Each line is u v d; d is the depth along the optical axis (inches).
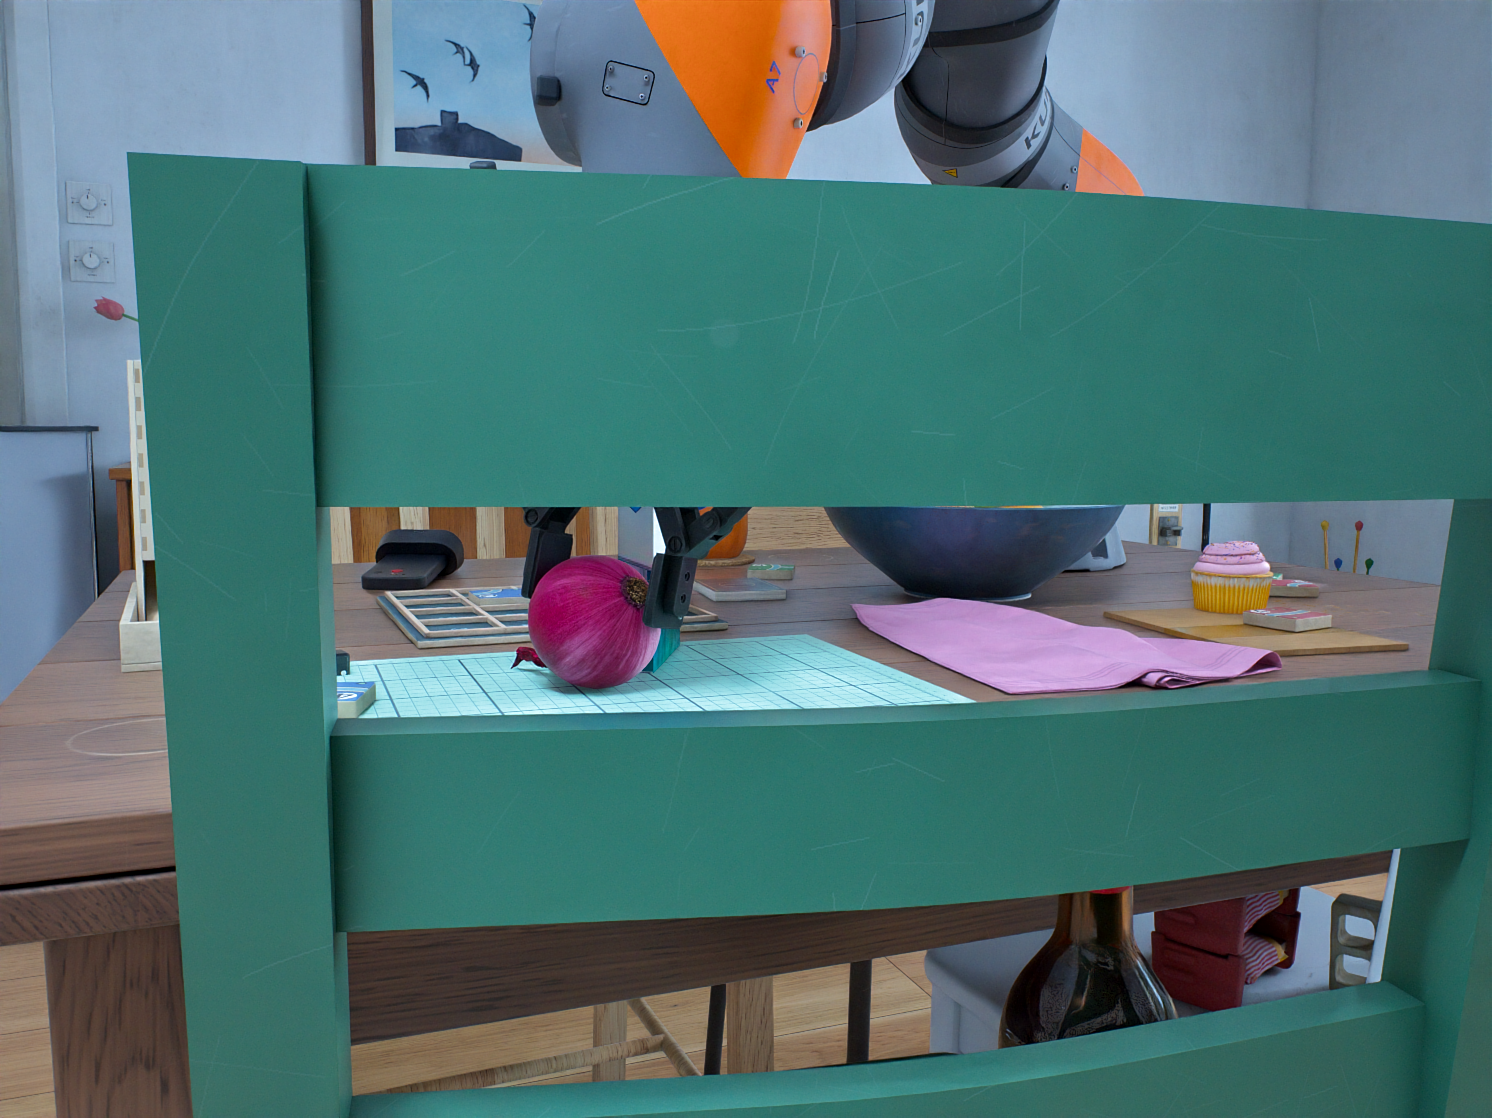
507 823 12.17
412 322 10.98
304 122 107.98
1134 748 13.30
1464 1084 15.53
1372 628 36.92
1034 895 13.14
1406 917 16.14
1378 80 139.29
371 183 10.81
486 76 112.88
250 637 11.01
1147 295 12.08
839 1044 70.14
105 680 28.21
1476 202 128.59
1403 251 13.05
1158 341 12.16
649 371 11.28
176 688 10.96
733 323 11.33
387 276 10.91
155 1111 20.88
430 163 111.82
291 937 11.68
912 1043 70.32
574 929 24.03
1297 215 12.54
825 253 11.36
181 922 11.41
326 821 11.52
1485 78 127.22
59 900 18.56
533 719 12.58
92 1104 20.50
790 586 45.34
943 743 12.71
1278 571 51.24
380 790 11.98
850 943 26.32
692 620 35.54
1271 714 13.87
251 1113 11.96
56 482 90.22
